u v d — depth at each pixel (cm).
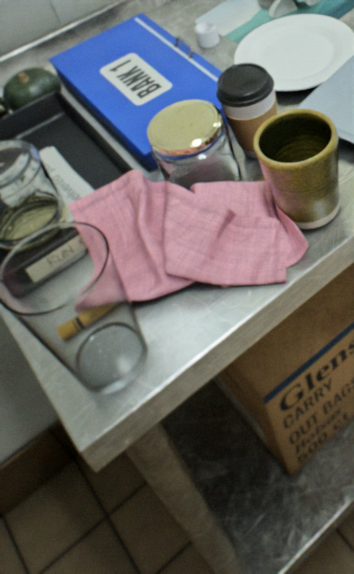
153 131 72.8
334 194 71.0
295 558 106.5
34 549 133.9
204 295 67.9
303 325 107.0
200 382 64.7
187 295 68.1
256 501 113.3
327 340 104.6
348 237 71.6
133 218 72.3
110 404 60.3
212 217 68.5
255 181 79.1
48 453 139.9
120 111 85.8
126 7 106.5
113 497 139.8
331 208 71.6
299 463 115.3
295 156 74.2
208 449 120.5
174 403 63.3
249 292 67.7
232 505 113.2
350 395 117.3
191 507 79.1
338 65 91.6
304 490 113.8
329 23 99.2
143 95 87.8
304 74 92.3
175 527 134.3
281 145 72.5
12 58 97.7
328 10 104.7
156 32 98.7
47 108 89.9
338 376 111.2
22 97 89.3
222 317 65.8
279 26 100.0
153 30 99.2
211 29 101.6
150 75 90.9
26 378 128.9
